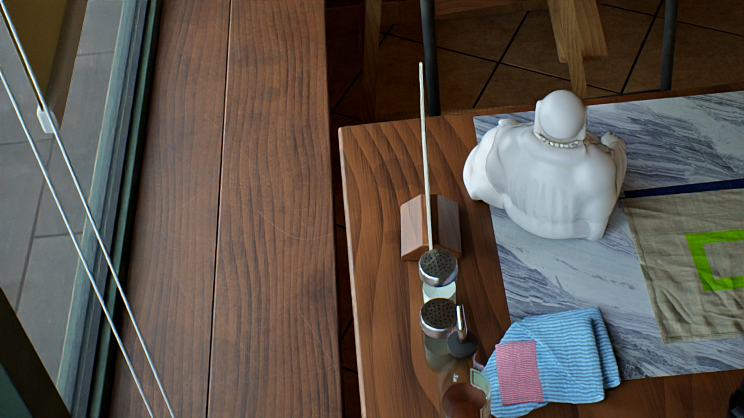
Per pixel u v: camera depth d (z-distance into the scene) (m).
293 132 1.610
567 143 1.197
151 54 1.741
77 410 1.253
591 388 1.119
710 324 1.177
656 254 1.251
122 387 1.312
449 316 1.111
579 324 1.163
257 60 1.735
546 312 1.207
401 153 1.403
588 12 2.233
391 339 1.198
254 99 1.669
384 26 2.738
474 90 2.542
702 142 1.376
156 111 1.665
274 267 1.428
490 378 1.147
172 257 1.453
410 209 1.308
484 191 1.313
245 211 1.503
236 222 1.490
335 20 2.716
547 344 1.153
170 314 1.385
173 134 1.626
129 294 1.413
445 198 1.313
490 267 1.259
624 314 1.198
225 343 1.347
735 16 2.665
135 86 1.662
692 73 2.528
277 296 1.393
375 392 1.151
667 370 1.143
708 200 1.304
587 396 1.123
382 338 1.200
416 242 1.264
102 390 1.281
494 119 1.434
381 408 1.137
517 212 1.262
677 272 1.231
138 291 1.416
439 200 1.304
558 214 1.225
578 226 1.247
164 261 1.449
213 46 1.769
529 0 2.710
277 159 1.571
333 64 2.647
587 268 1.247
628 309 1.202
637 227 1.282
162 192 1.541
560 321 1.171
